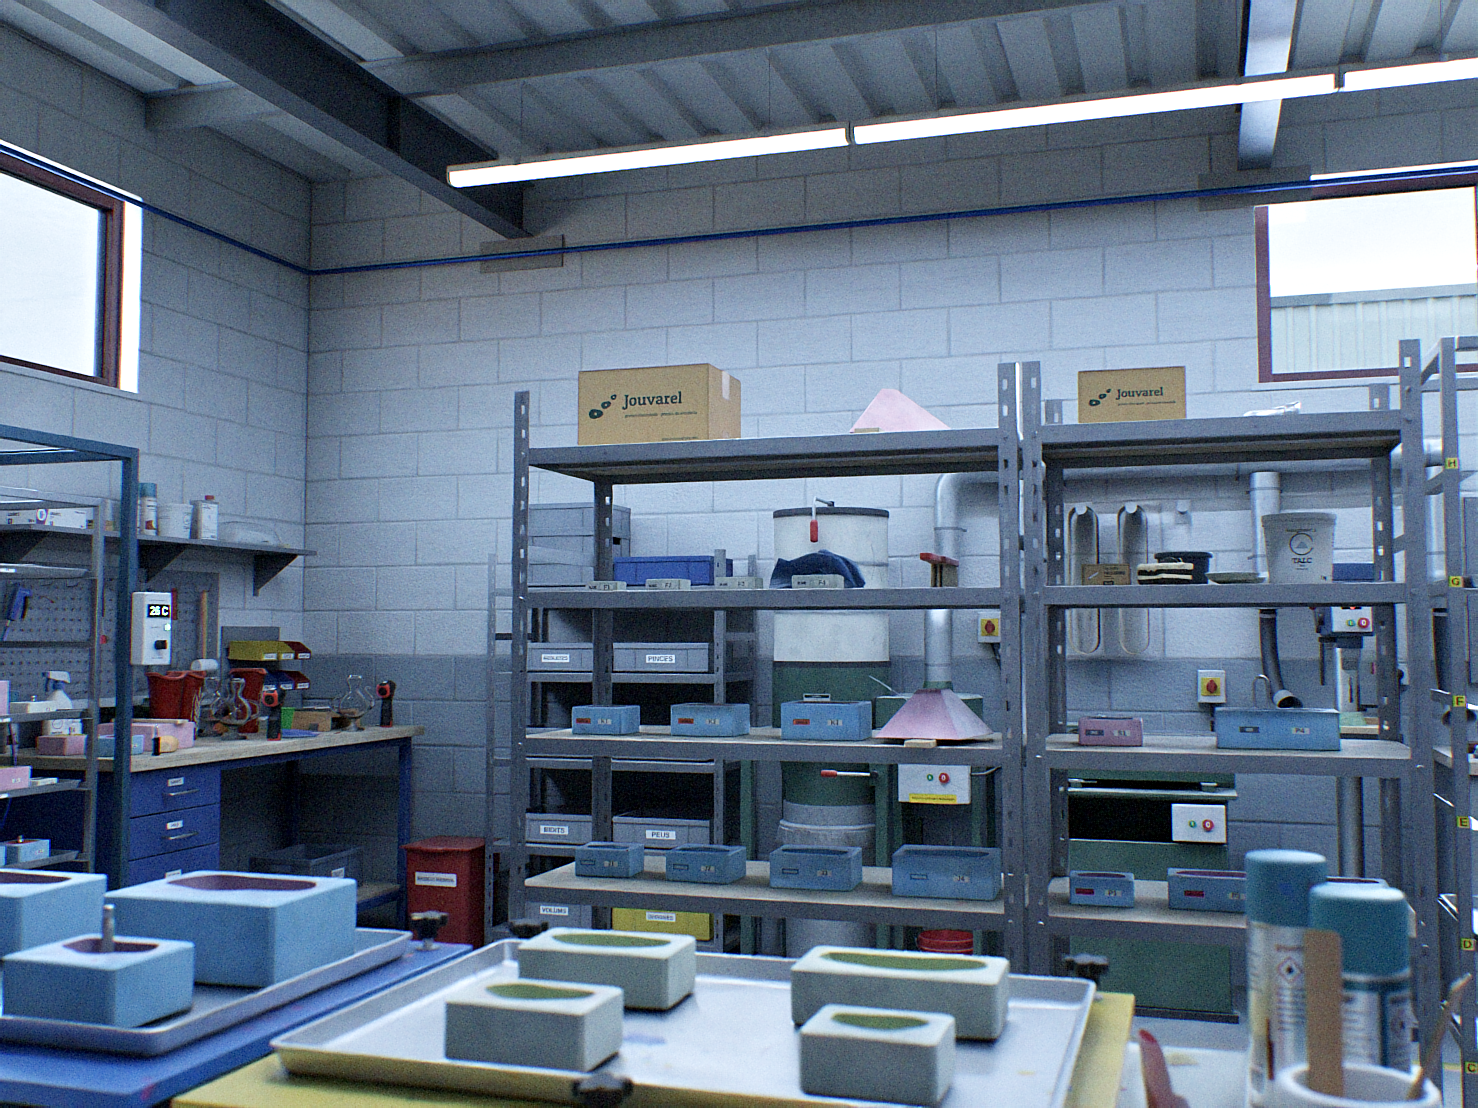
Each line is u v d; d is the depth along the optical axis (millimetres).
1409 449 2833
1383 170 5237
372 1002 1230
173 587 5652
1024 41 5056
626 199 6141
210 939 1368
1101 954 4856
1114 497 5441
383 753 6335
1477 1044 2350
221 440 5984
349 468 6477
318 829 6412
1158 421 2578
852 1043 1029
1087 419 2732
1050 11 4539
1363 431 2646
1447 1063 4281
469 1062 1046
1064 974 2996
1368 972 988
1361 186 5328
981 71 5325
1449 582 2404
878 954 1276
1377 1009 986
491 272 6310
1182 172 5437
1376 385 2880
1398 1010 989
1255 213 5437
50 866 4559
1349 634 4708
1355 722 4727
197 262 5861
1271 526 2659
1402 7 4783
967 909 2642
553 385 6190
